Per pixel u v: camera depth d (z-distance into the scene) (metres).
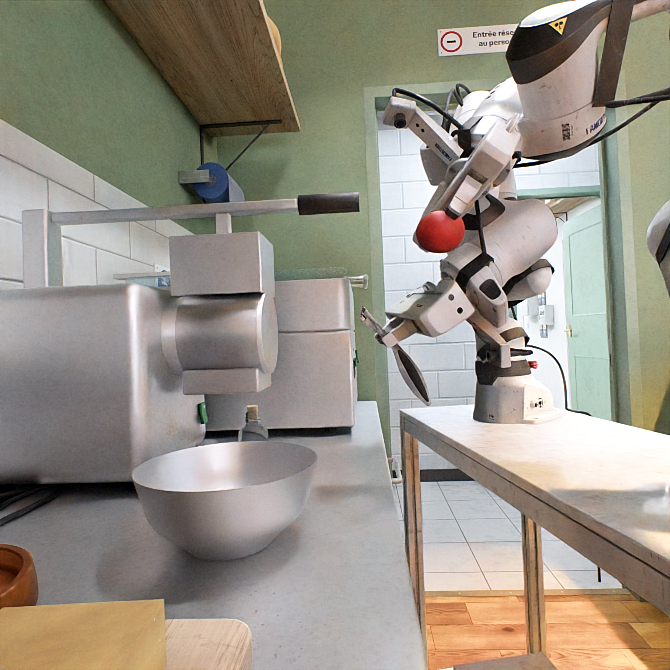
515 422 1.040
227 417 0.898
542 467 0.709
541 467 0.709
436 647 1.600
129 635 0.218
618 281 1.872
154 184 1.317
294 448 0.501
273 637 0.295
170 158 1.438
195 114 1.637
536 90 0.583
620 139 1.838
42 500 0.558
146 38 1.216
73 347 0.586
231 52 1.291
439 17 1.885
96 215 0.699
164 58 1.306
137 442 0.583
